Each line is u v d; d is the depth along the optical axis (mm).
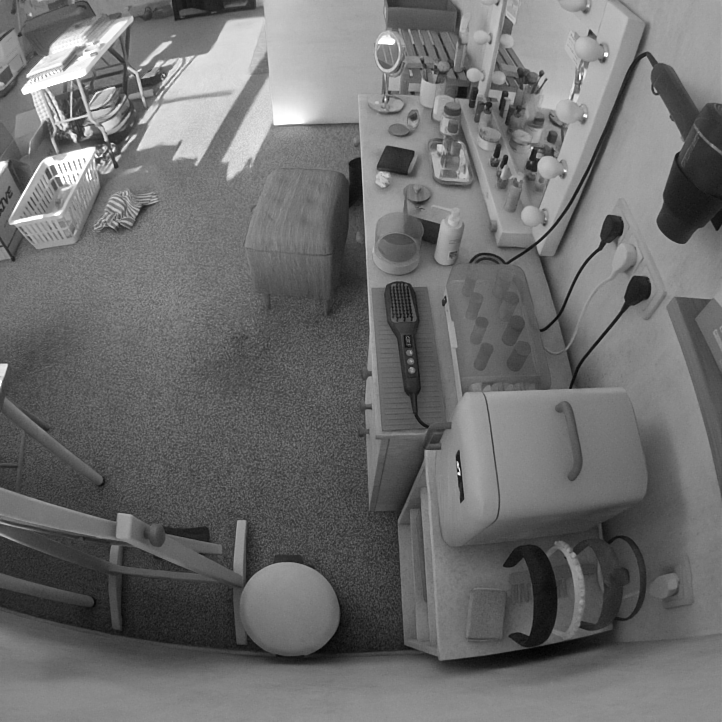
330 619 1104
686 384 641
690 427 628
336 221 1661
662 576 617
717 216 530
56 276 2057
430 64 1545
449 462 747
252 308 1984
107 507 1558
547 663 697
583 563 815
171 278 2052
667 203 527
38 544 970
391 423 941
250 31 3384
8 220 2031
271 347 1899
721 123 392
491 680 615
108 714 316
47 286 2027
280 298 2011
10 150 2265
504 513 609
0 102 3102
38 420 1590
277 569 1159
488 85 1365
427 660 1073
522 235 1138
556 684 483
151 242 2157
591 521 719
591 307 961
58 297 1995
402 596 1360
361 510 1611
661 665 417
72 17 2014
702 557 562
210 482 1633
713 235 550
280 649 1059
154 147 2535
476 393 686
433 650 831
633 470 623
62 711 280
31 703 271
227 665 941
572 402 672
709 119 405
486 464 625
